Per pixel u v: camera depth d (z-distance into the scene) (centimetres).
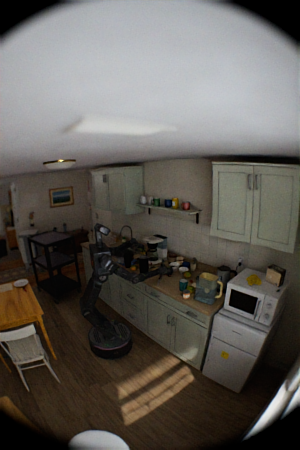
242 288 148.1
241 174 150.9
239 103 36.5
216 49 17.4
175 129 69.5
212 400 143.0
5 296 199.5
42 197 517.7
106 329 202.5
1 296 198.0
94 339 212.9
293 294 153.6
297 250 149.0
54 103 34.2
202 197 223.0
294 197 119.8
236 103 36.8
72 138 75.2
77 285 348.2
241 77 24.1
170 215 264.6
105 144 101.0
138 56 20.5
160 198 273.2
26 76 20.4
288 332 156.3
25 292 214.3
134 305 250.5
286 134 57.3
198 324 172.4
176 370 191.0
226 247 208.6
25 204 489.7
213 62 20.9
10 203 614.1
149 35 15.6
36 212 513.0
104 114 47.5
